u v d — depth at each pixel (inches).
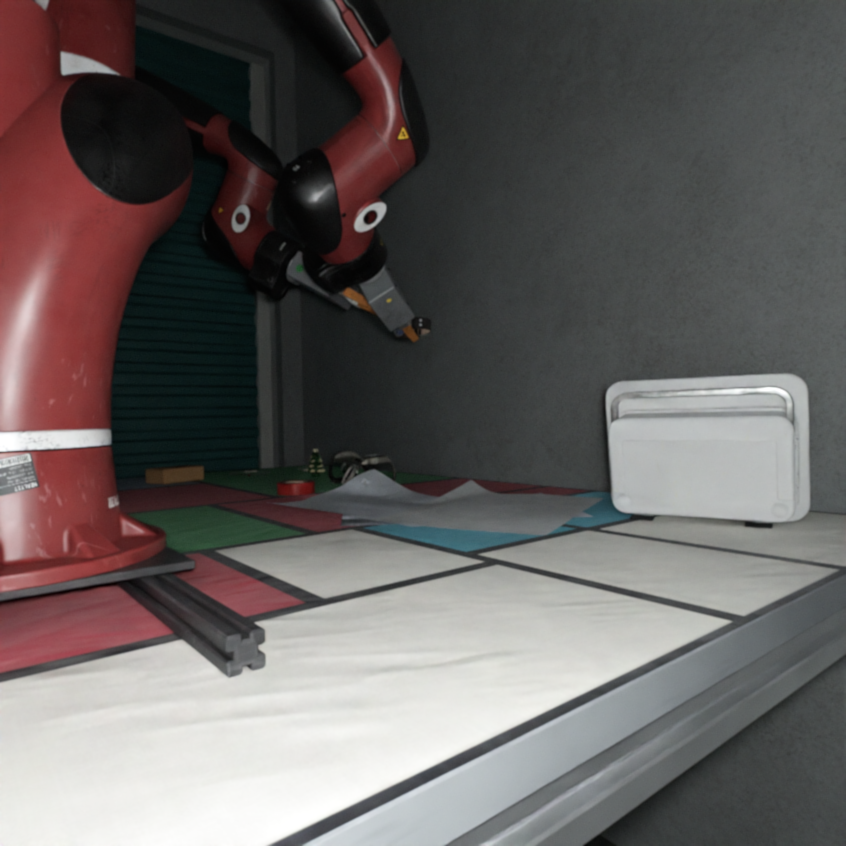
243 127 40.49
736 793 40.59
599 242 48.23
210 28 82.99
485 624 14.26
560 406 51.75
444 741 9.17
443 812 8.31
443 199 63.51
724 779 41.21
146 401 82.53
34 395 15.67
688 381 27.44
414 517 29.11
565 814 10.70
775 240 37.86
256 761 8.75
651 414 27.86
